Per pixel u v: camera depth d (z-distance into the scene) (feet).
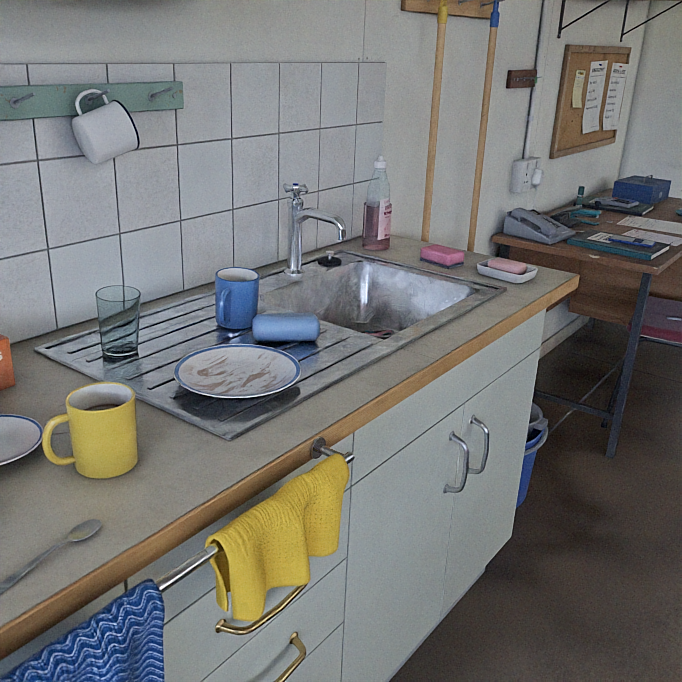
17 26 3.771
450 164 7.815
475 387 5.077
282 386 3.644
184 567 2.552
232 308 4.416
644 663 6.004
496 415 5.554
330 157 6.085
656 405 10.364
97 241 4.463
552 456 8.975
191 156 4.885
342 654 4.478
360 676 4.766
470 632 6.250
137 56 4.387
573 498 8.158
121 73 4.297
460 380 4.838
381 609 4.761
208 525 2.880
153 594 2.411
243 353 4.052
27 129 3.925
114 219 4.519
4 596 2.342
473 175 8.310
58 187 4.158
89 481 2.952
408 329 4.602
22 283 4.132
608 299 11.462
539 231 8.762
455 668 5.885
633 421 9.894
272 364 3.960
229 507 2.958
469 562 5.924
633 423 9.841
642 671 5.926
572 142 10.421
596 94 10.688
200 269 5.218
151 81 4.479
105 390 3.082
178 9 4.536
